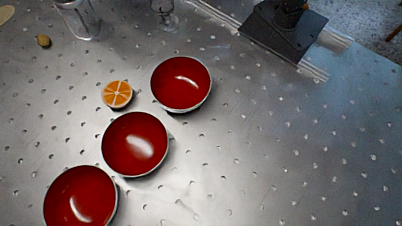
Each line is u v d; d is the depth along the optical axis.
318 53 0.725
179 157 0.617
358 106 0.664
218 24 0.765
